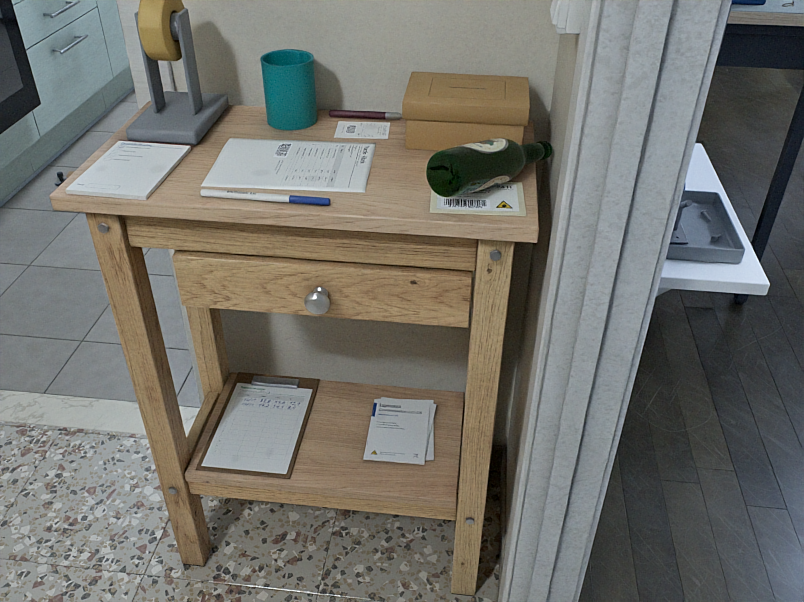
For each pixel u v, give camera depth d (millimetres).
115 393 1800
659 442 1684
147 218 977
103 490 1564
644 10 656
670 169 752
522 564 1158
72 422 1721
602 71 703
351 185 956
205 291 1026
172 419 1203
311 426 1359
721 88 3478
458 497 1215
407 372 1489
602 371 915
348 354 1479
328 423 1365
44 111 2631
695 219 1053
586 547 1125
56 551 1444
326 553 1445
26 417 1733
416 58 1119
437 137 1033
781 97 3392
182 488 1283
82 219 2465
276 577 1402
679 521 1511
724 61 1752
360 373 1505
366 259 975
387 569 1417
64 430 1701
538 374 937
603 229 787
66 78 2753
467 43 1097
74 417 1734
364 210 907
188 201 921
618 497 1559
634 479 1598
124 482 1581
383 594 1375
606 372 915
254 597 1368
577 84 739
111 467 1614
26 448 1656
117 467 1614
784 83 3538
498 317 991
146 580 1395
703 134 3055
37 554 1438
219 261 993
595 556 1444
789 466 1630
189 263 1001
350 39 1114
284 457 1294
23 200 2566
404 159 1021
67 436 1686
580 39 743
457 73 1125
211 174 979
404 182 966
